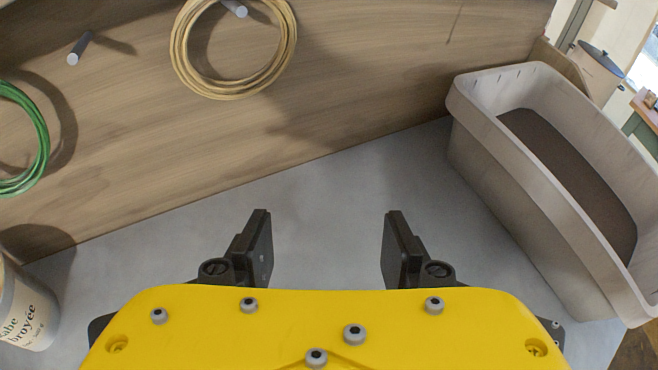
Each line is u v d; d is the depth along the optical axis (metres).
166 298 0.057
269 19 0.237
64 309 0.236
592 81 1.229
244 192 0.373
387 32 0.313
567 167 0.405
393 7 0.289
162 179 0.303
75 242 0.287
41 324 0.193
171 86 0.234
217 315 0.054
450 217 0.383
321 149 0.414
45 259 0.265
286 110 0.328
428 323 0.053
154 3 0.176
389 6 0.286
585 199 0.363
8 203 0.193
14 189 0.164
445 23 0.344
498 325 0.051
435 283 0.087
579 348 0.267
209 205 0.354
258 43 0.249
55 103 0.177
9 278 0.162
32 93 0.157
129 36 0.182
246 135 0.324
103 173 0.252
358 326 0.050
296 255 0.328
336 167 0.416
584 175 0.406
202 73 0.242
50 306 0.217
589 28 1.531
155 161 0.281
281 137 0.356
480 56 0.439
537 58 0.506
